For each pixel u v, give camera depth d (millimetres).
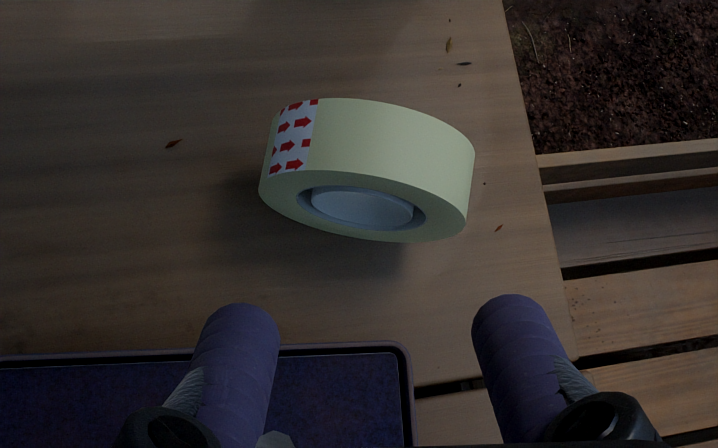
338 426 256
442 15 311
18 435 235
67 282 260
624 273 964
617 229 975
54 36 276
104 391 243
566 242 956
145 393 246
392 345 265
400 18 307
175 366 250
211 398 139
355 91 296
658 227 988
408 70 303
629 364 940
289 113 245
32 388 239
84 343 257
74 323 258
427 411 277
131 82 278
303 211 266
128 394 245
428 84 303
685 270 983
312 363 259
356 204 270
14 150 265
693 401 949
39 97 270
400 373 270
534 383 140
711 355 967
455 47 309
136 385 246
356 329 277
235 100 285
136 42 282
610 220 975
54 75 273
